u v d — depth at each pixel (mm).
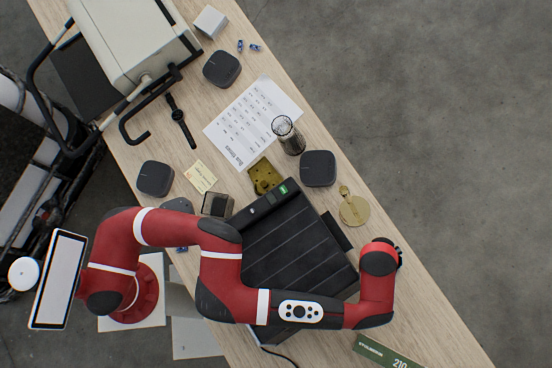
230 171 2139
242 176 2124
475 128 2937
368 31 3181
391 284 1569
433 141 2967
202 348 2963
